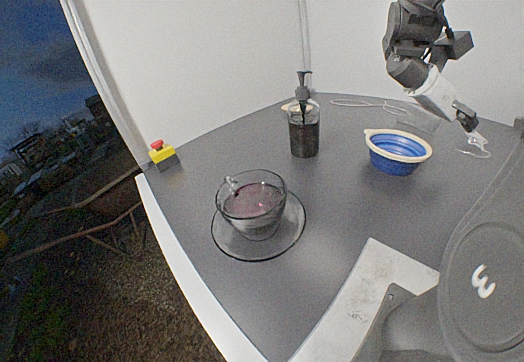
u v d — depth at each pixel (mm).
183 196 331
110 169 1139
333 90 888
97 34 277
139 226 1290
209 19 458
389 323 91
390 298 116
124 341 585
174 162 458
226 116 678
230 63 590
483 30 256
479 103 390
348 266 167
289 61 799
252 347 124
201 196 320
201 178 373
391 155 234
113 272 936
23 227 1639
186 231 254
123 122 402
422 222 181
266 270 185
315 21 703
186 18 410
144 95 436
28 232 1531
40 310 660
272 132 516
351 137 407
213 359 534
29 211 2155
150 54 395
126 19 306
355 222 211
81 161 4015
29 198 2421
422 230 172
